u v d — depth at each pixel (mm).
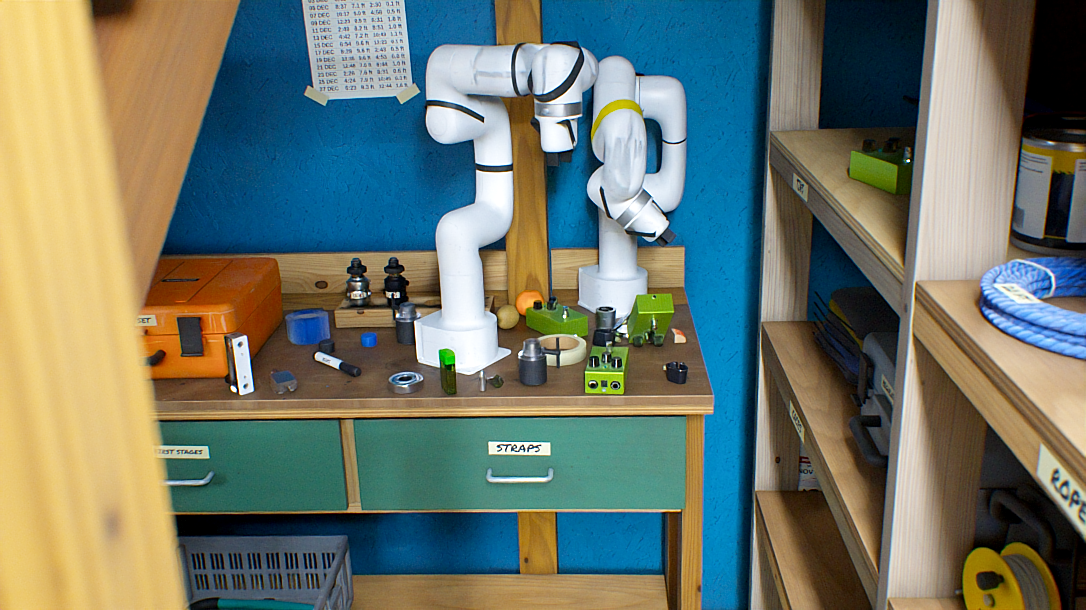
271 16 2214
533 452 1847
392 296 2069
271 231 2369
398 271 2133
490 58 1692
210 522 2628
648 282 2338
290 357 2001
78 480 214
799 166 1646
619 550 2592
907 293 1080
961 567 1161
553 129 1661
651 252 2315
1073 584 1008
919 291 1043
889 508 1161
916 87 2191
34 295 198
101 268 225
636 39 2189
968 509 1137
